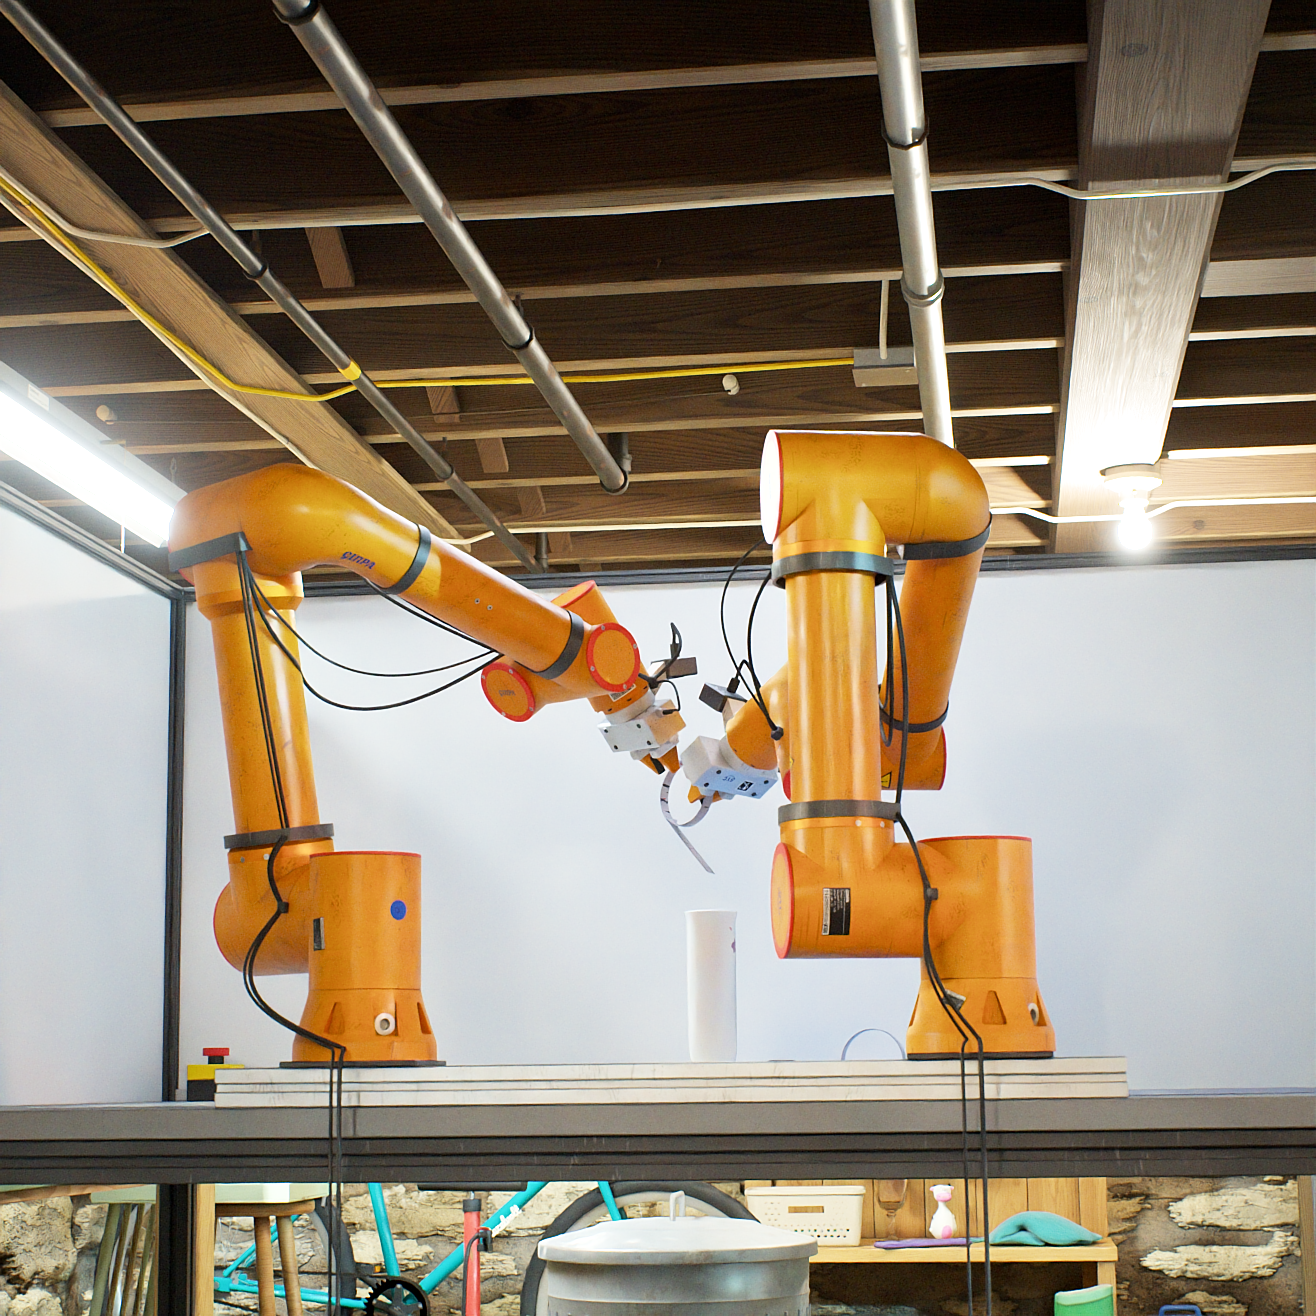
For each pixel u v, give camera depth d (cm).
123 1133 260.6
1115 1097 249.1
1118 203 354.1
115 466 449.9
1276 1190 619.9
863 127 352.8
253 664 270.0
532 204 359.8
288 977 393.7
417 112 362.0
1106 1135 248.4
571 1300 415.2
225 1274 572.1
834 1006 381.7
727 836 388.0
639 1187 566.9
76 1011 356.9
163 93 322.0
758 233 395.1
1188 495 548.0
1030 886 257.4
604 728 312.1
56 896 350.9
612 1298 409.7
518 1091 257.0
